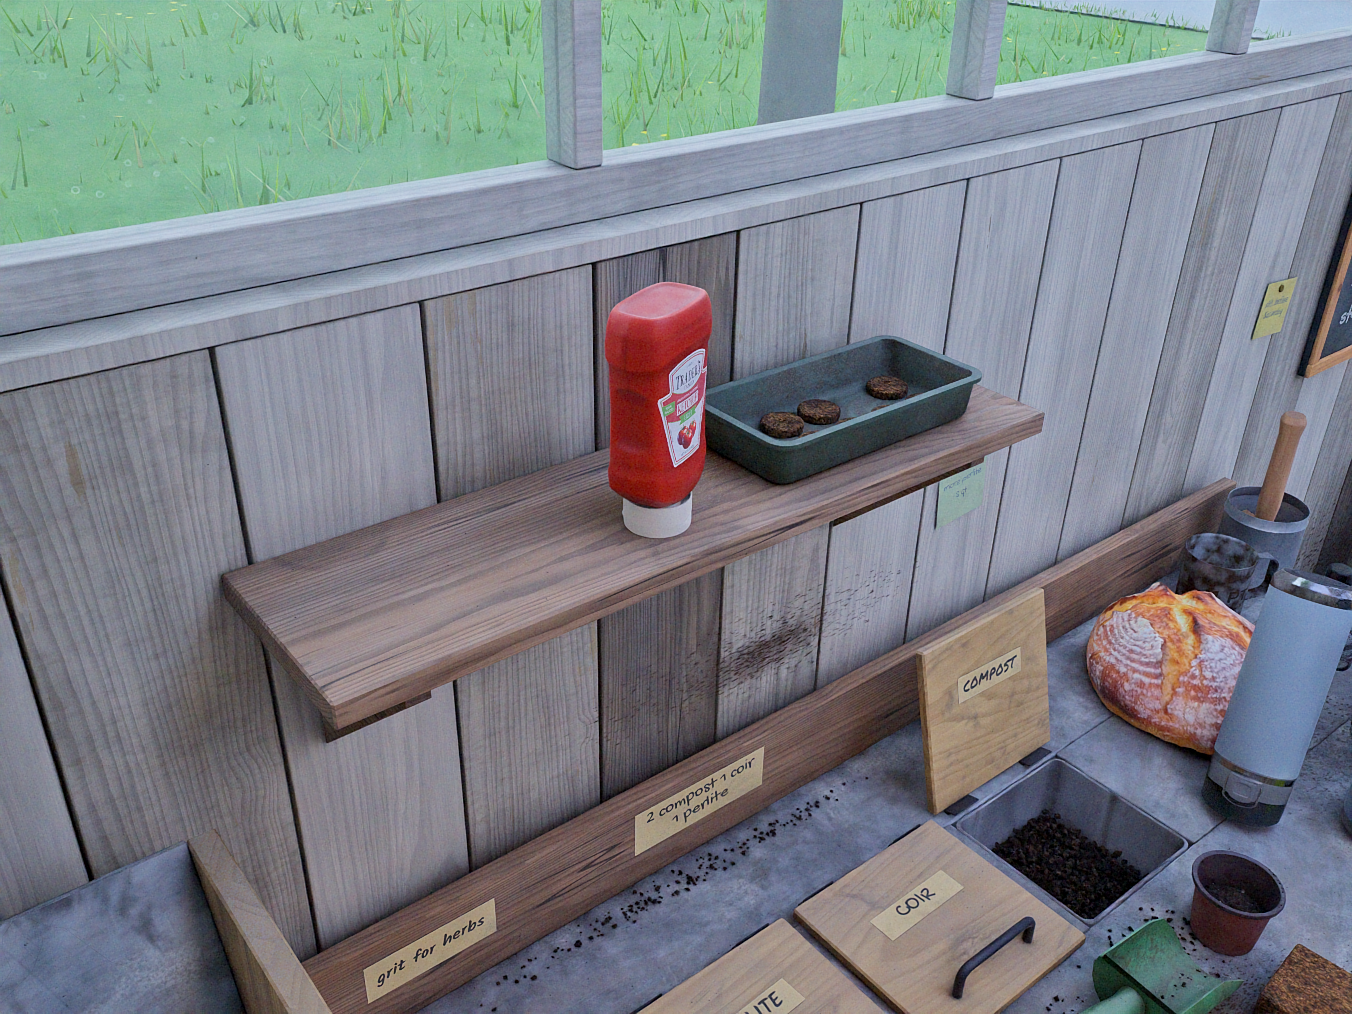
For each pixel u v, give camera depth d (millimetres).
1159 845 1253
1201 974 1081
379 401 818
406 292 797
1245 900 1114
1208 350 1558
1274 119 1426
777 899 1145
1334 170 1576
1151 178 1311
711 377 1009
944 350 1203
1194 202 1388
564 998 1045
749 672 1210
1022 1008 1048
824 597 1243
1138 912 1143
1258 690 1214
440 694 959
